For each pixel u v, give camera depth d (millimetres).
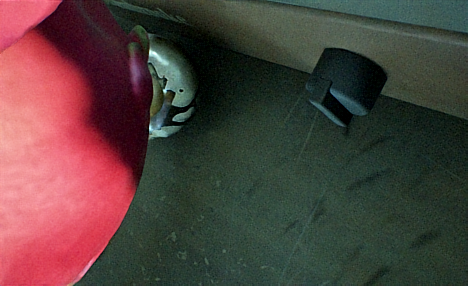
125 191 85
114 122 74
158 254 238
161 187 252
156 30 303
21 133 59
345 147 187
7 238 62
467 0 127
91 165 71
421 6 136
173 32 277
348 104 150
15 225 62
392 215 166
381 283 161
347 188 181
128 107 79
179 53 215
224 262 209
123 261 254
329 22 129
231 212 215
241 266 202
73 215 70
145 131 89
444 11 131
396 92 165
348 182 181
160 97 218
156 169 260
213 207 223
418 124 170
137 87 82
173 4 203
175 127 234
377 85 148
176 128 235
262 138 217
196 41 272
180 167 247
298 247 187
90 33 72
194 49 271
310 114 203
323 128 196
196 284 215
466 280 145
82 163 69
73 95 65
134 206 262
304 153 199
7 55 58
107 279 258
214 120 241
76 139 67
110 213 81
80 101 66
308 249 184
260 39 187
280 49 187
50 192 64
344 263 172
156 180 257
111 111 74
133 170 85
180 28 252
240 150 223
